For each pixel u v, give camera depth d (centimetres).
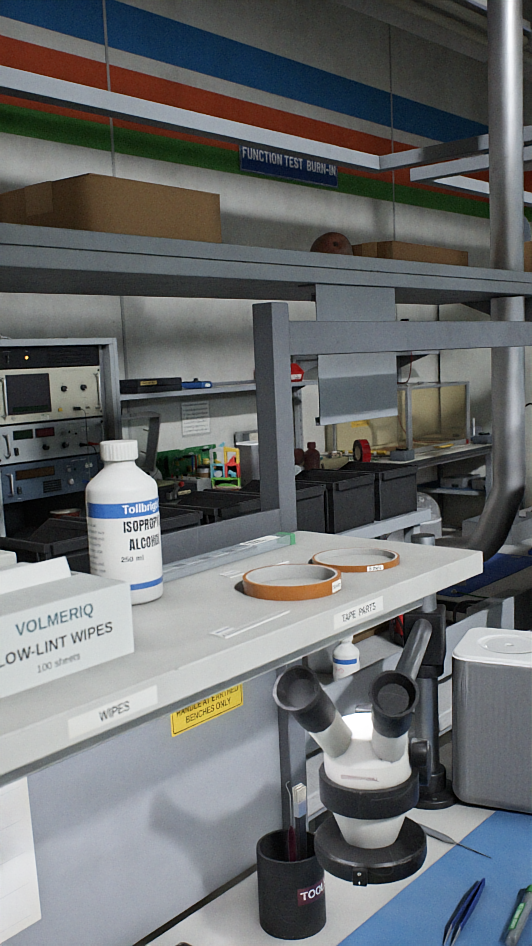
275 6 527.2
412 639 113.0
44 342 334.7
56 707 55.2
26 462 343.3
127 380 431.0
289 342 105.1
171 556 92.9
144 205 109.2
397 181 629.8
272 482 105.7
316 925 97.6
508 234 176.7
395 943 95.2
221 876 103.5
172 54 469.9
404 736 73.6
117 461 77.3
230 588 82.0
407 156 201.7
